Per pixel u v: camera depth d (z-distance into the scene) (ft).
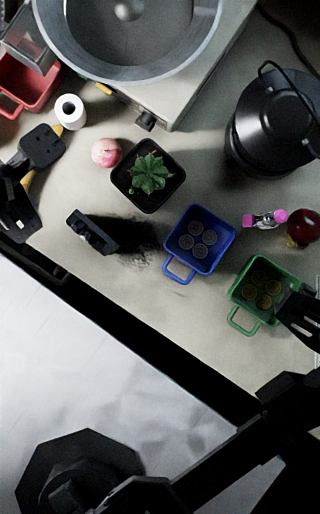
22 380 4.589
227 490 4.583
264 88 3.871
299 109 3.795
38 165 3.465
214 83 4.586
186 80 4.182
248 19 4.398
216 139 4.584
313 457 7.516
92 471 4.316
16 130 4.585
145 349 7.036
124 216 4.581
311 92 3.866
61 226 4.581
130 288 4.578
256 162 4.334
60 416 4.587
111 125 4.585
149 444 4.585
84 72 3.887
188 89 4.182
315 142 3.875
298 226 4.394
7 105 4.587
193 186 4.582
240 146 4.340
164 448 4.585
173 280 4.578
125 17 4.131
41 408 4.587
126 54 4.144
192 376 7.034
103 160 4.464
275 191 4.581
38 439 4.586
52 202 4.582
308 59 4.587
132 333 7.037
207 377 7.082
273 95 3.807
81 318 4.591
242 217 4.580
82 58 3.970
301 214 4.410
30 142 3.471
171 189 4.312
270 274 4.568
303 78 3.892
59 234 4.581
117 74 3.948
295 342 4.575
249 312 4.373
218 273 4.578
